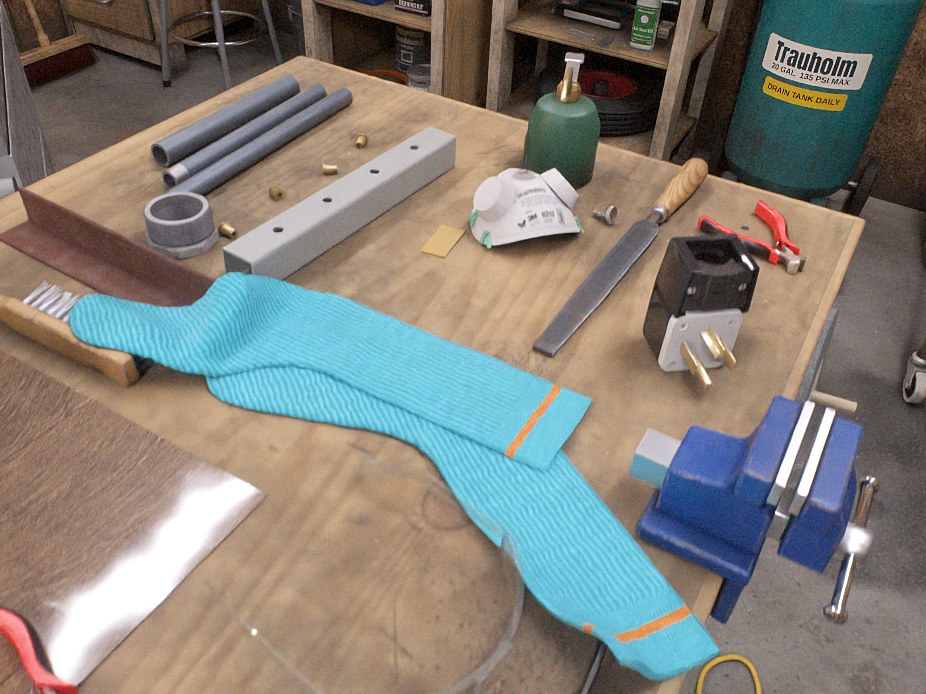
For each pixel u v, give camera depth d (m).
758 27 2.077
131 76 2.956
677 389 0.645
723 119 2.613
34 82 2.817
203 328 0.634
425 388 0.622
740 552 0.513
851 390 1.839
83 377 0.627
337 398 0.615
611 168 0.917
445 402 0.611
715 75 2.550
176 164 0.843
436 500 0.551
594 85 2.564
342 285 0.730
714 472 0.503
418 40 2.707
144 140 0.920
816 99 1.999
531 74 2.874
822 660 1.339
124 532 0.520
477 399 0.615
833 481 0.457
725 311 0.627
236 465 0.567
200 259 0.751
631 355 0.674
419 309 0.708
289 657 0.462
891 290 2.141
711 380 0.655
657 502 0.532
